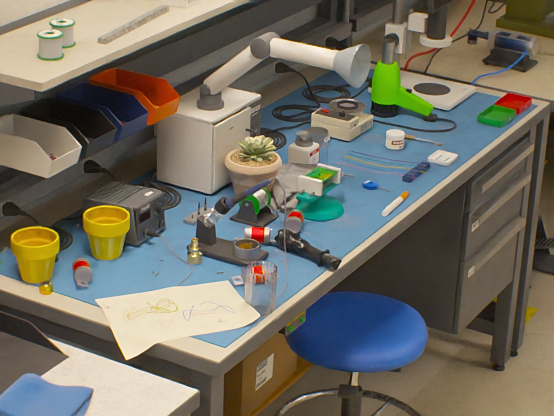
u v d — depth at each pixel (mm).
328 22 4551
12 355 2979
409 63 4603
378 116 4195
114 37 3272
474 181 4051
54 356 2983
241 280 3216
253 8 4099
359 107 4070
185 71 4010
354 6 4714
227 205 3289
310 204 3567
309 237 3451
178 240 3410
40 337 3012
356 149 3964
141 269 3268
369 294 3860
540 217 5440
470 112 4259
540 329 4977
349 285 4361
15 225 3457
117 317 3064
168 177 3682
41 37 3111
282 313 3116
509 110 4239
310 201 3502
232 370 4032
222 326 3041
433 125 4151
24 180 3394
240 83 4097
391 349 3607
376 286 4314
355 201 3650
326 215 3536
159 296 3150
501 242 4297
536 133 4479
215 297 3159
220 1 3576
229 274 3262
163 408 2827
